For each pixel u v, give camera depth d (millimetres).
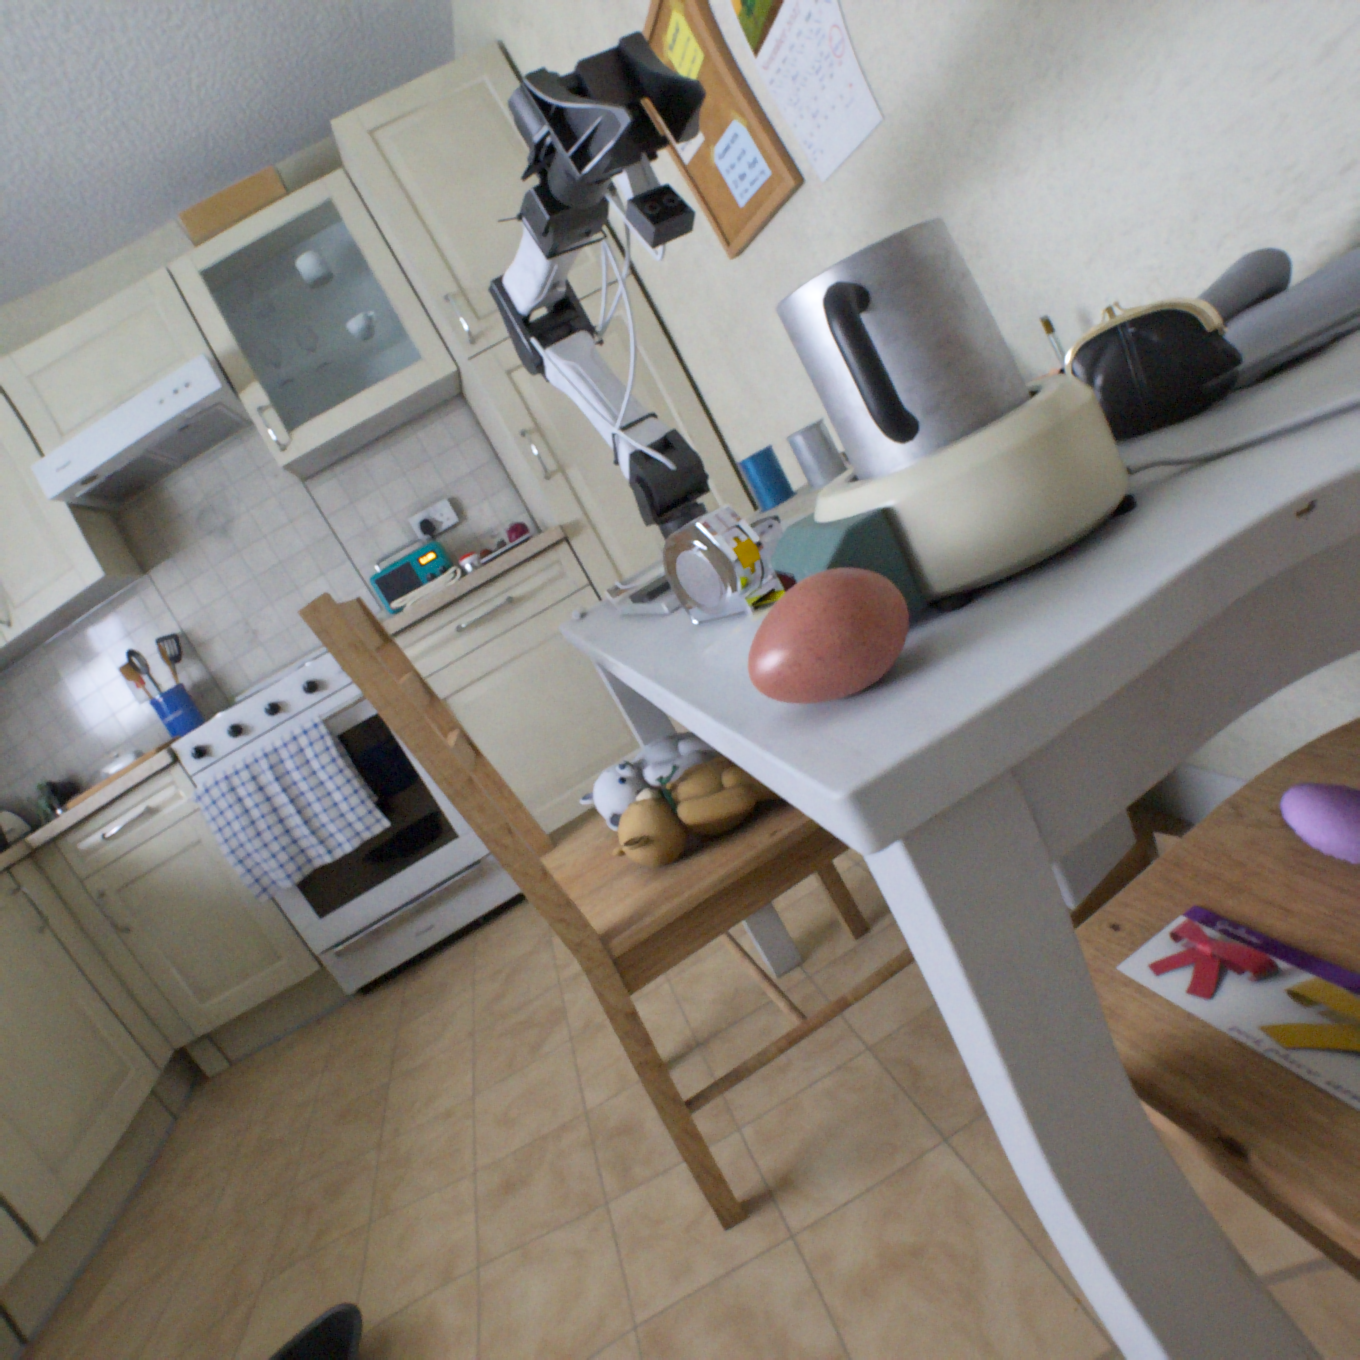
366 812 2080
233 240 2152
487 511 2674
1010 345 1034
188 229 2159
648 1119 1249
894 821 295
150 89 1933
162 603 2548
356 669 804
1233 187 701
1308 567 360
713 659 573
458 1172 1344
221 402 2192
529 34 1799
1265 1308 379
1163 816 1225
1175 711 358
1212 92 695
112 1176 1791
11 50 1794
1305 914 458
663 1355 848
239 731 2054
